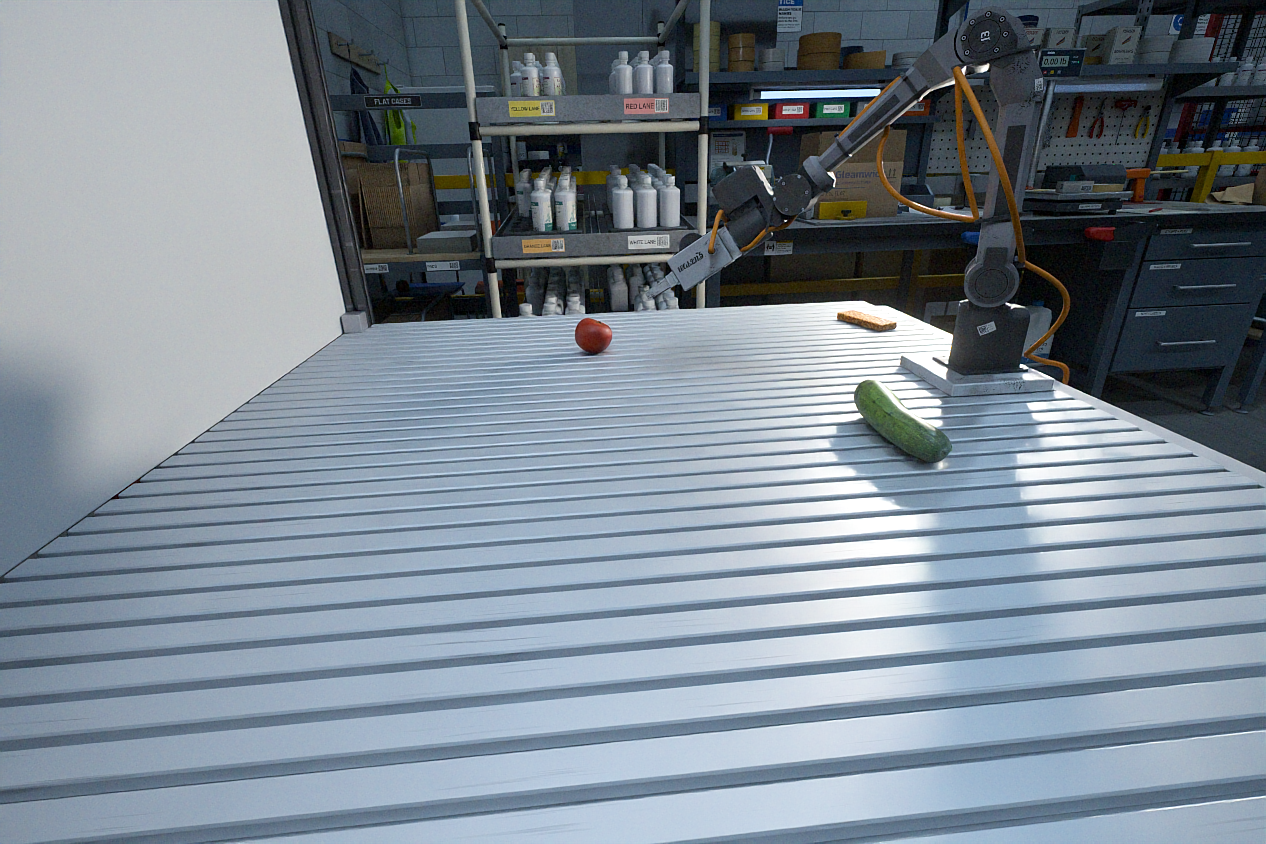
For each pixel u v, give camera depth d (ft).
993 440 2.239
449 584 1.521
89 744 1.116
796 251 7.474
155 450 2.195
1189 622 1.329
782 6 16.107
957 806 0.966
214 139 2.673
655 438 2.303
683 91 8.440
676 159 9.075
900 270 10.772
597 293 9.761
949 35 2.321
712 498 1.878
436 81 16.149
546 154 16.260
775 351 3.321
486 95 8.545
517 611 1.421
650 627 1.360
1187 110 12.174
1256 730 1.122
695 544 1.653
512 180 9.263
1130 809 0.993
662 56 5.665
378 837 0.946
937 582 1.483
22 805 1.010
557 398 2.733
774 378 2.906
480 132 5.709
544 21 15.815
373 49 13.244
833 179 2.781
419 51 15.853
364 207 7.939
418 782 1.029
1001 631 1.319
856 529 1.699
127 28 2.185
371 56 12.878
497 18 15.707
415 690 1.212
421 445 2.302
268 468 2.155
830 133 7.485
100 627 1.437
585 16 8.779
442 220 15.437
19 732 1.145
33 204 1.764
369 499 1.930
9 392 1.656
